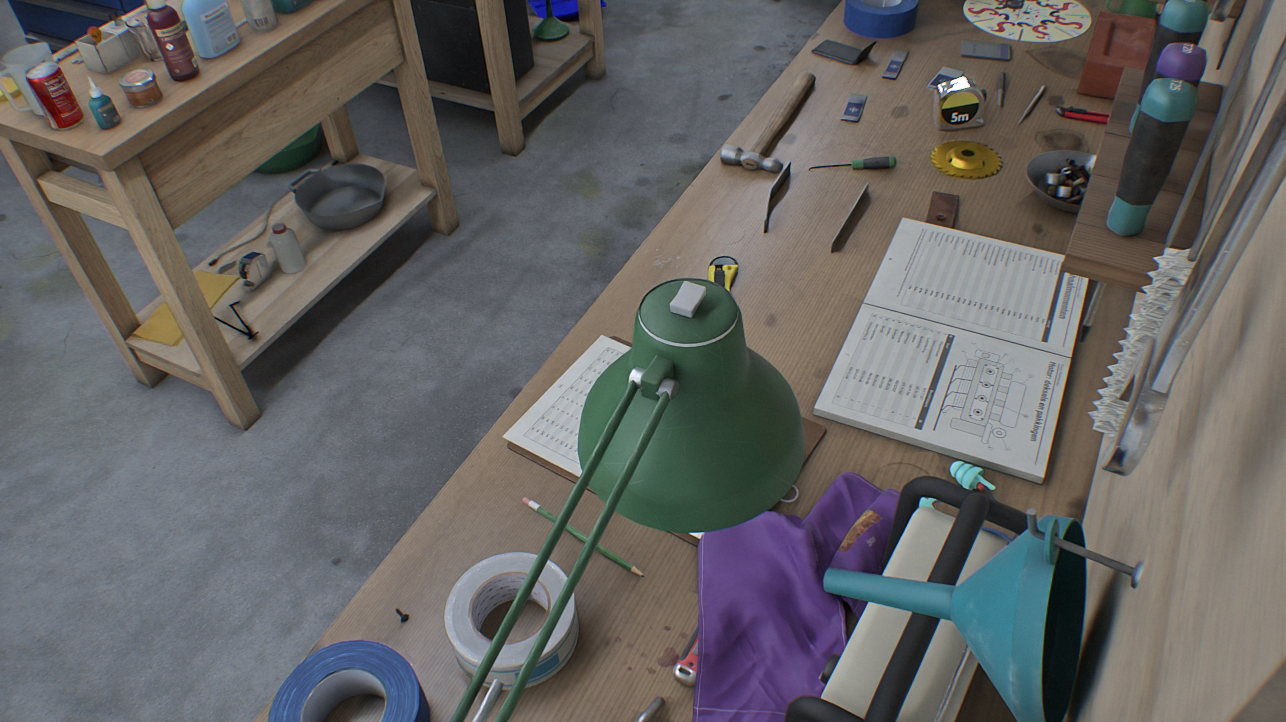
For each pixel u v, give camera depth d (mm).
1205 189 643
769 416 579
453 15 3058
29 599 2083
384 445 2361
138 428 2438
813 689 920
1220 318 447
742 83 3544
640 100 3488
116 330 2392
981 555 841
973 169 1528
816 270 1371
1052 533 446
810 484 1101
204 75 2016
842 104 1692
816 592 972
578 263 2833
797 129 1640
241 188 3204
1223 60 795
